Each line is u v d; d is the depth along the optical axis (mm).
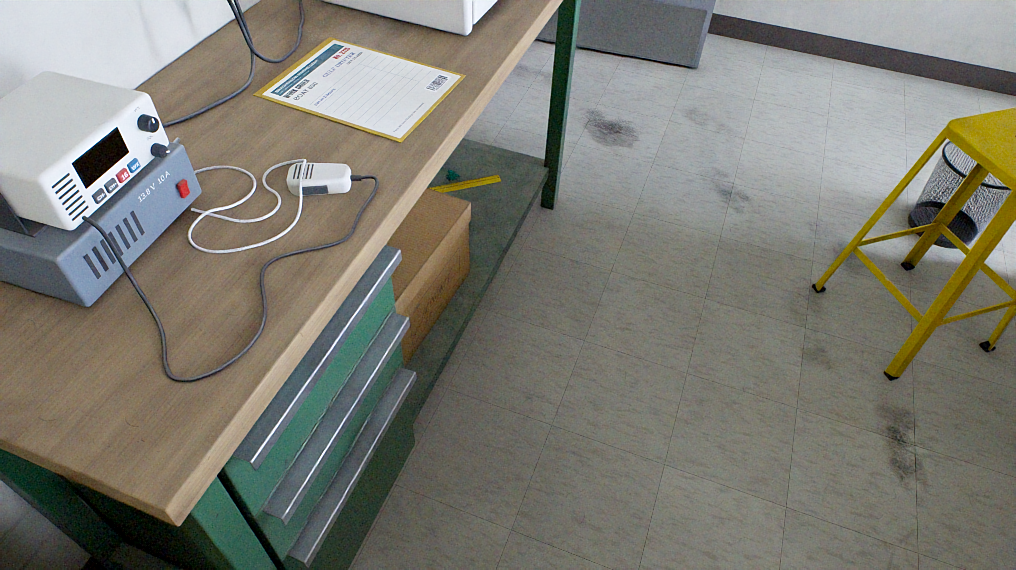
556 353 1932
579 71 2960
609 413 1804
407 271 1529
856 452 1749
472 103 1173
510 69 1316
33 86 826
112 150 792
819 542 1587
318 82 1196
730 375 1899
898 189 1781
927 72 2997
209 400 759
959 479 1707
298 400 890
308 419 1013
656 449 1737
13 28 948
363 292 1008
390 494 1634
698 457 1726
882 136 2701
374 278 1028
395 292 1486
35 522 1248
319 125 1114
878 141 2677
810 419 1811
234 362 794
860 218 2364
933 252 2260
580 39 3047
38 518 1252
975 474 1718
